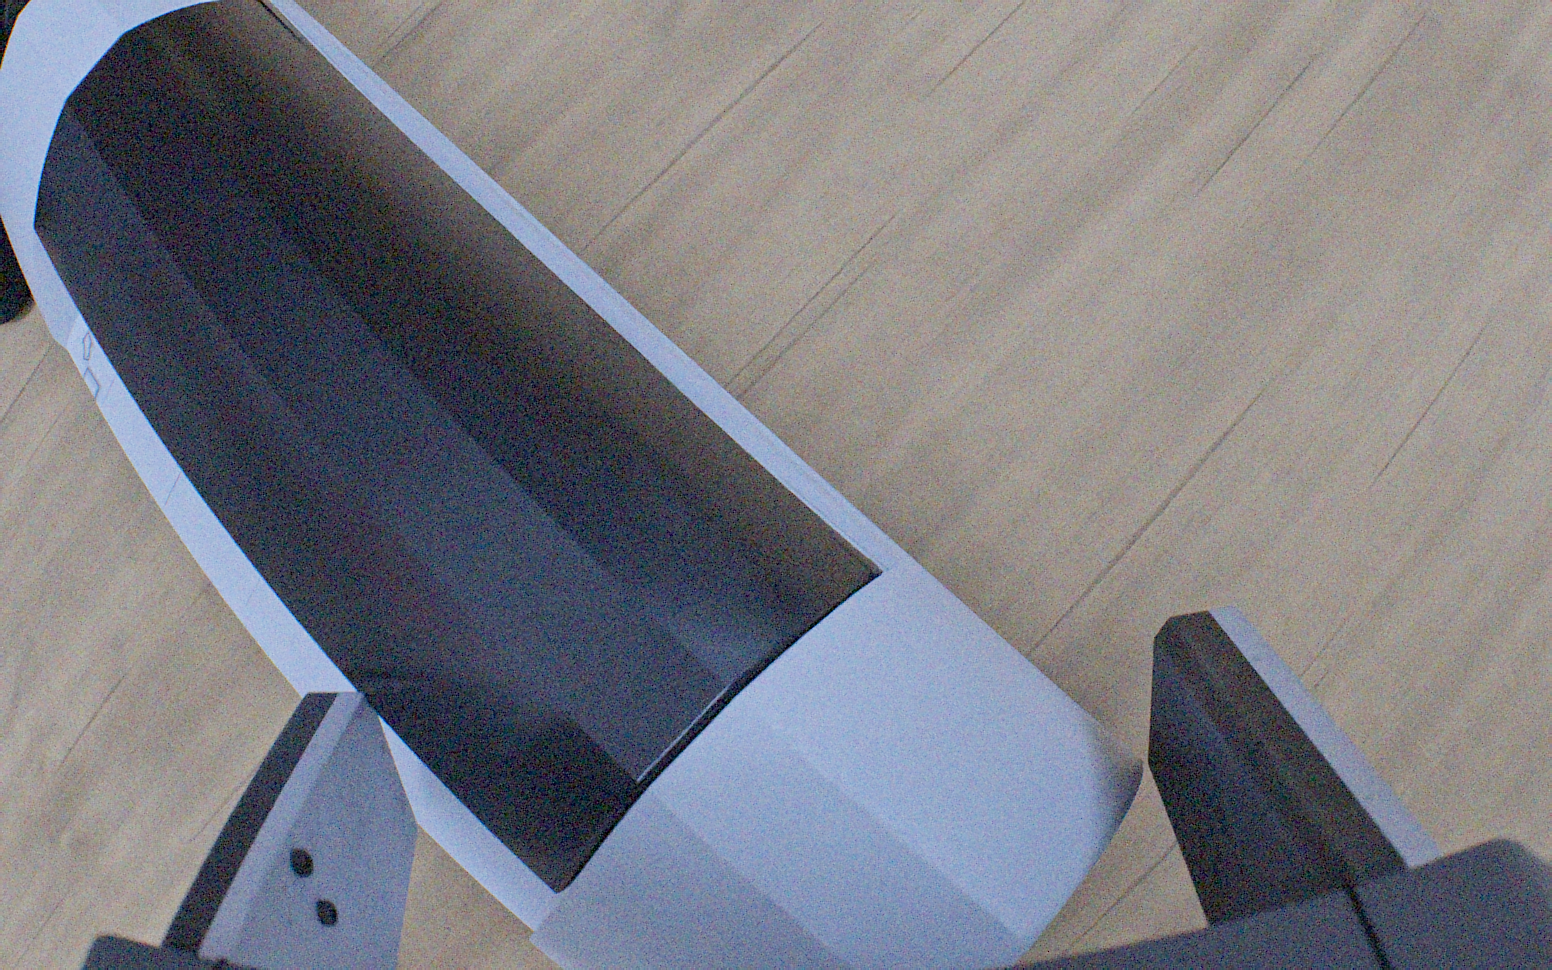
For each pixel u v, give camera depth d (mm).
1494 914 57
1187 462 161
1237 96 177
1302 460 160
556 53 188
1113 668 154
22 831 153
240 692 160
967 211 175
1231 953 60
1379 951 57
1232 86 178
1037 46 182
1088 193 174
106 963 55
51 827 153
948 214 175
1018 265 172
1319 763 94
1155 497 160
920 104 180
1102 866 146
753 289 174
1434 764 145
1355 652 151
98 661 163
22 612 166
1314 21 180
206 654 162
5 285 174
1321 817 86
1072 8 183
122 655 163
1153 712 127
